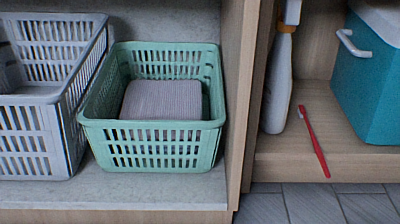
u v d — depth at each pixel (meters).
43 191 0.540
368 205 0.673
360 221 0.642
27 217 0.606
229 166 0.512
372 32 0.621
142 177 0.569
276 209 0.661
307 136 0.677
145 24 0.784
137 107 0.641
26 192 0.538
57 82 0.783
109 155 0.549
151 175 0.574
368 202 0.679
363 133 0.660
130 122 0.502
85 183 0.556
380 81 0.599
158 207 0.532
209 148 0.542
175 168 0.570
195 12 0.771
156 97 0.671
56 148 0.514
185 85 0.709
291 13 0.548
